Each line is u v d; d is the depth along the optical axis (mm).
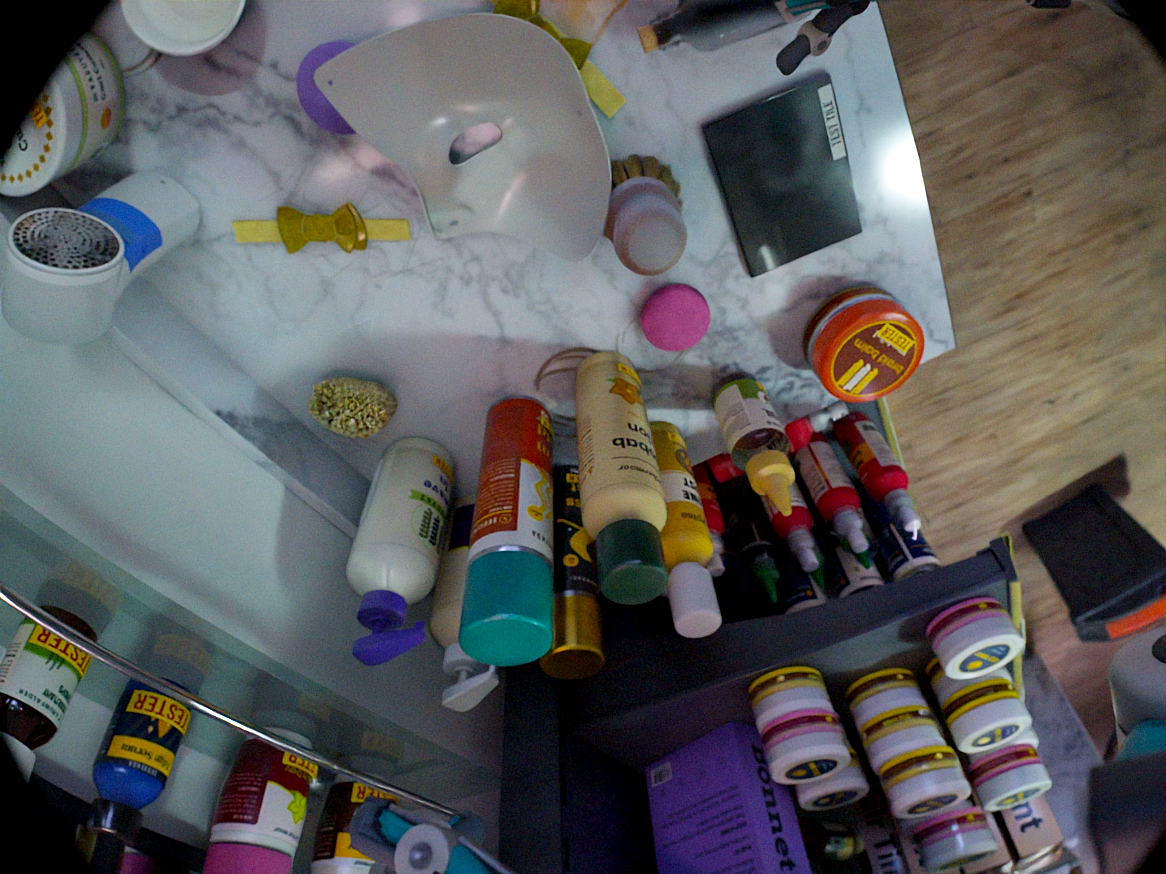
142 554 342
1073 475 2021
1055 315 1559
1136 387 1764
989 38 1090
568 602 439
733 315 475
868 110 378
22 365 309
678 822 504
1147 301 1545
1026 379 1704
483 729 570
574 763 488
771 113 368
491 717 590
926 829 437
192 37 300
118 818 209
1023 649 474
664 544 432
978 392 1722
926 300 479
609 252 432
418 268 427
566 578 456
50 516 296
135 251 313
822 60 356
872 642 446
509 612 340
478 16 305
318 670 429
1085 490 2078
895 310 432
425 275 431
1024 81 1148
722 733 513
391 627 423
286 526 462
